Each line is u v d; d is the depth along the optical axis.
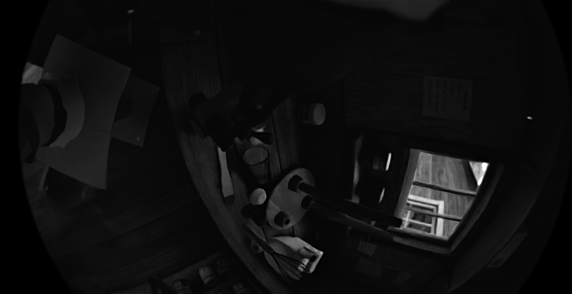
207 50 0.341
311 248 0.580
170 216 0.924
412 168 0.578
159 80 0.821
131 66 0.634
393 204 0.614
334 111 0.695
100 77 0.167
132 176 0.706
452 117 0.360
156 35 0.717
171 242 0.894
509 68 0.141
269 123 0.530
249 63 0.057
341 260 1.009
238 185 0.464
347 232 0.713
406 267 0.580
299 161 0.672
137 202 0.716
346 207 0.433
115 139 0.605
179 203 0.996
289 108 0.589
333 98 0.678
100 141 0.186
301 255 0.508
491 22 0.126
